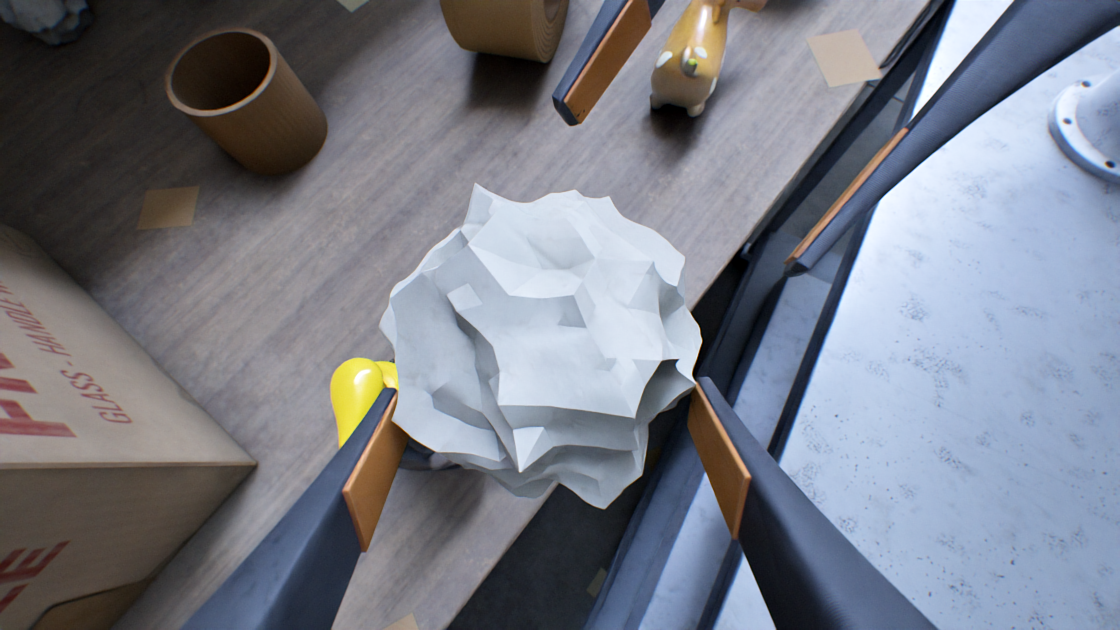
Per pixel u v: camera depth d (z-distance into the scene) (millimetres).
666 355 96
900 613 60
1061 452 360
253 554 71
